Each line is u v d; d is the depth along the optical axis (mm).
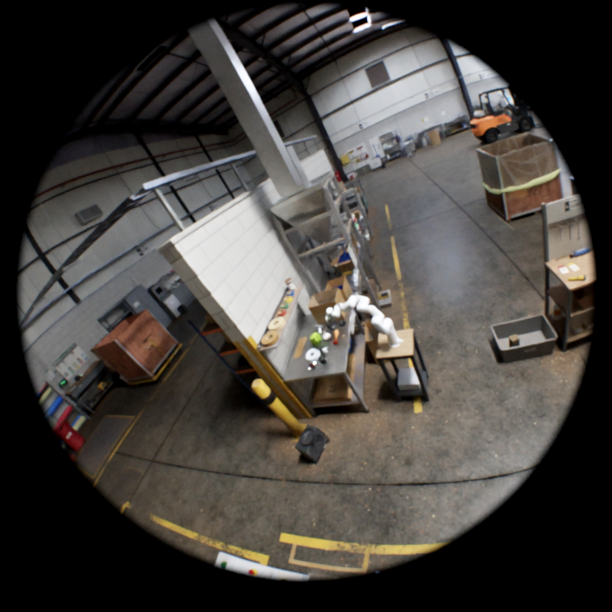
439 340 3262
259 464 2984
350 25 10413
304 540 2053
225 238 2724
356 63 13898
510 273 3543
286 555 1981
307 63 13179
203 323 7935
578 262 1999
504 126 9004
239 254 2862
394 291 4610
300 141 6782
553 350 2337
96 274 8026
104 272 8297
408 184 9890
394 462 2322
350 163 17458
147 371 5800
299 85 13596
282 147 2959
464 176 7760
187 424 4237
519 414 2074
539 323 2560
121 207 2108
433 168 10205
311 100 15641
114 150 9584
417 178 10025
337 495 2300
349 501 2204
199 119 13916
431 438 2339
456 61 12034
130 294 8559
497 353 2692
